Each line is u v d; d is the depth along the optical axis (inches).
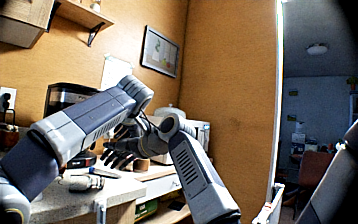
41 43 31.70
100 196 16.81
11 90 28.05
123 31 46.43
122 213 20.19
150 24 53.81
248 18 51.79
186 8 68.06
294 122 147.93
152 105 55.68
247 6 52.34
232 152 50.38
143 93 13.64
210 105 56.97
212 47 59.15
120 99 12.07
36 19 20.78
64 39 35.09
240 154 48.80
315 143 128.75
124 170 32.56
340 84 126.69
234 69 53.10
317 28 74.01
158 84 57.46
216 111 55.32
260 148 45.54
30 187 6.88
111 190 18.60
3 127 21.27
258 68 48.40
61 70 35.07
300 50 99.94
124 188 19.62
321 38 81.65
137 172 32.30
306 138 140.00
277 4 46.28
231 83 53.21
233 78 52.98
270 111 45.07
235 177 48.80
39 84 31.94
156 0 55.31
